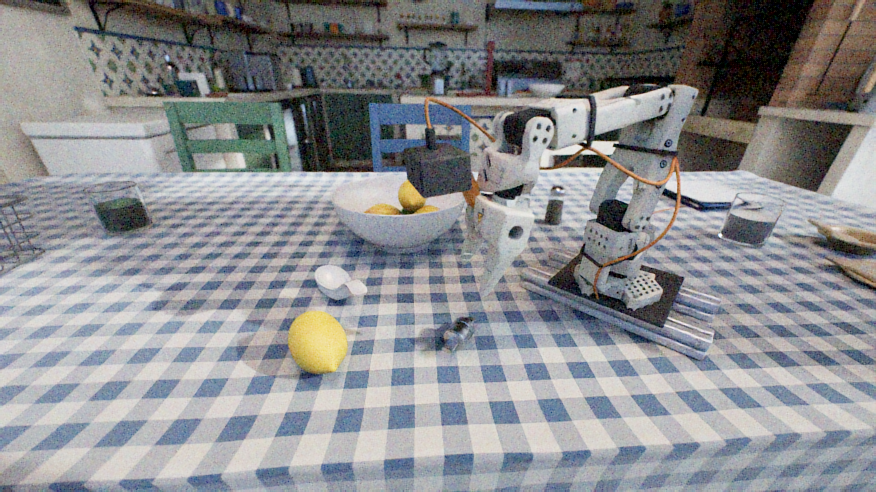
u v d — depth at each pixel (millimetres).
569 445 290
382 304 481
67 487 255
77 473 263
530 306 483
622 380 366
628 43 4279
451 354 396
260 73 2912
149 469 267
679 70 2864
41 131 1402
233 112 1276
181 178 1034
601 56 4524
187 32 2556
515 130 288
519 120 279
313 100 3620
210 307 468
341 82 4439
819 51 1912
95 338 410
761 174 2251
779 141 2150
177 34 2448
